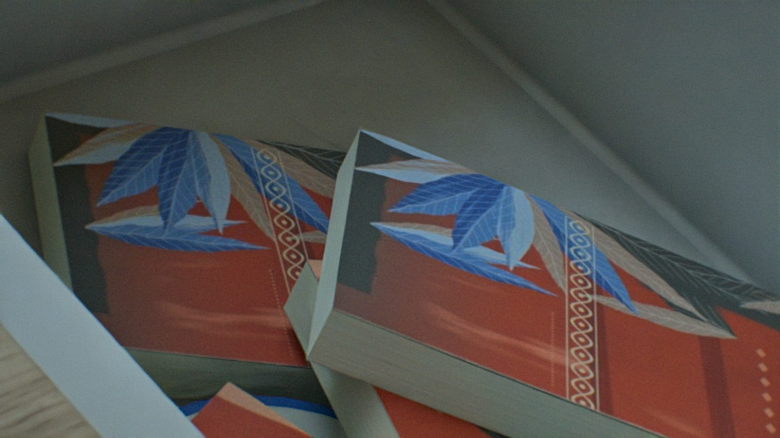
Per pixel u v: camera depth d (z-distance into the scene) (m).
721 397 0.830
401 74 1.070
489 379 0.781
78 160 0.880
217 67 1.013
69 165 0.875
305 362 0.844
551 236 0.877
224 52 1.024
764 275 1.045
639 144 1.074
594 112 1.087
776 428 0.829
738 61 1.021
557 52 1.092
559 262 0.863
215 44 1.026
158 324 0.826
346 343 0.777
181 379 0.830
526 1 1.096
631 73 1.065
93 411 0.511
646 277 0.882
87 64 0.971
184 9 1.006
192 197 0.892
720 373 0.844
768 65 1.011
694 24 1.032
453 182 0.880
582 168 1.072
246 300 0.857
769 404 0.841
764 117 1.020
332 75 1.046
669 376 0.827
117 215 0.864
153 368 0.821
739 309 0.893
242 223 0.892
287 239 0.896
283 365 0.838
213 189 0.901
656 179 1.073
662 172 1.069
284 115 1.005
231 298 0.855
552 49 1.094
